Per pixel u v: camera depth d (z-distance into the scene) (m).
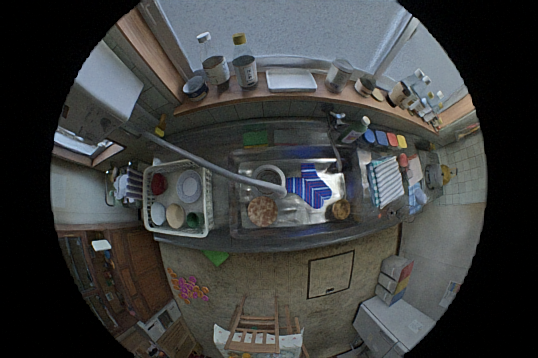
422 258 0.672
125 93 0.145
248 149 0.611
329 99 0.357
